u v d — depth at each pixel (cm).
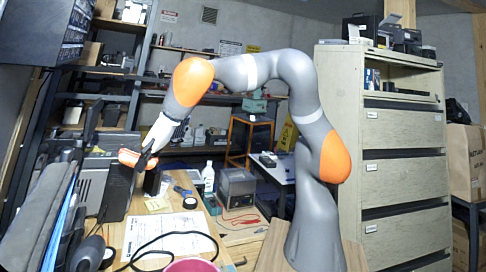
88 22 121.9
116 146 111.8
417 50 201.9
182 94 79.6
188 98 80.1
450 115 194.5
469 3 305.0
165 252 77.3
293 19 506.9
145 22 248.0
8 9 71.8
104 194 87.9
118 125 168.6
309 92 93.5
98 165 92.1
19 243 7.2
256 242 123.1
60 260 56.7
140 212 95.1
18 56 71.2
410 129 171.5
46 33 74.8
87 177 90.3
